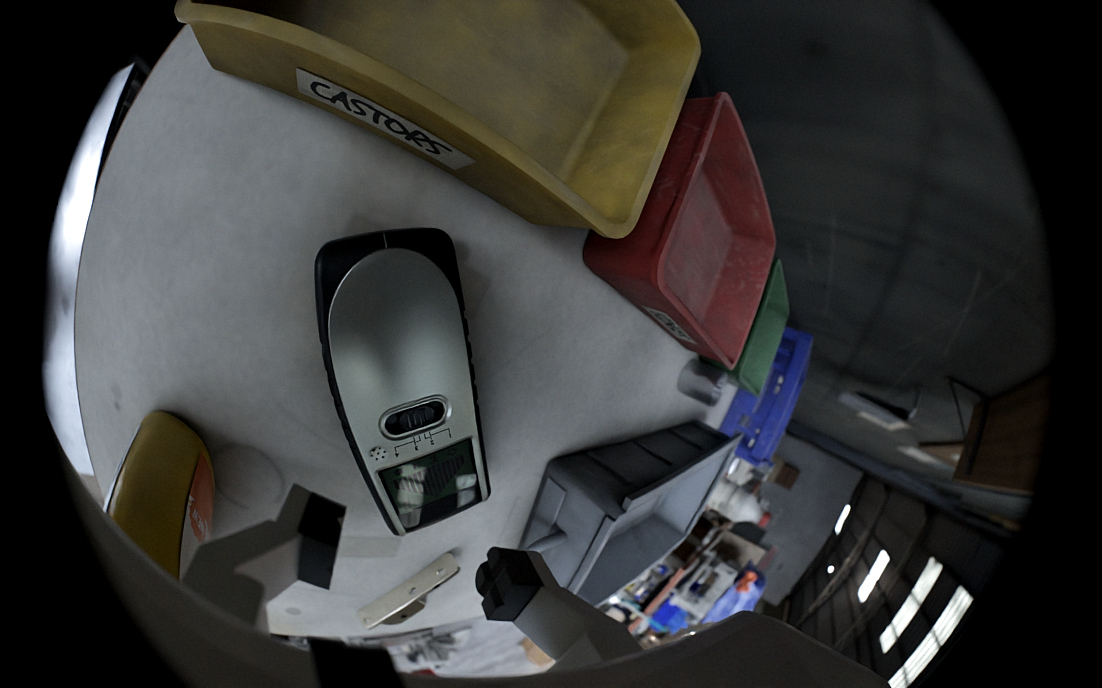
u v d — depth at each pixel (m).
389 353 0.112
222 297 0.081
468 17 0.096
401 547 0.174
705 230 0.280
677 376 0.340
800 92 0.141
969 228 0.083
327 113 0.085
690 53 0.121
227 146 0.062
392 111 0.076
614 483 0.224
